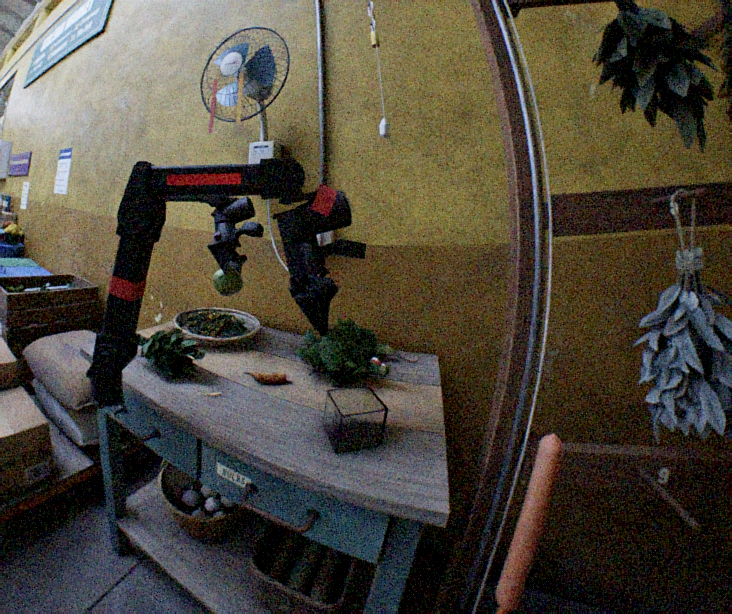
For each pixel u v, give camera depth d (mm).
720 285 231
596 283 424
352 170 861
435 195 718
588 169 493
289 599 243
